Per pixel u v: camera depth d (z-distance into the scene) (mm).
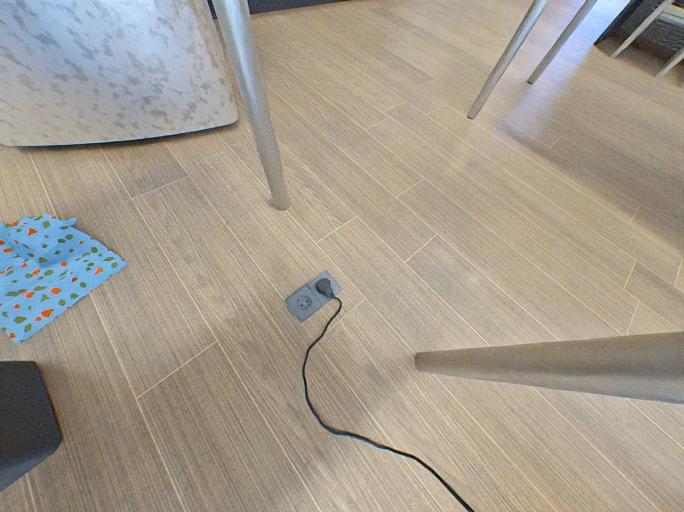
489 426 520
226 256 641
